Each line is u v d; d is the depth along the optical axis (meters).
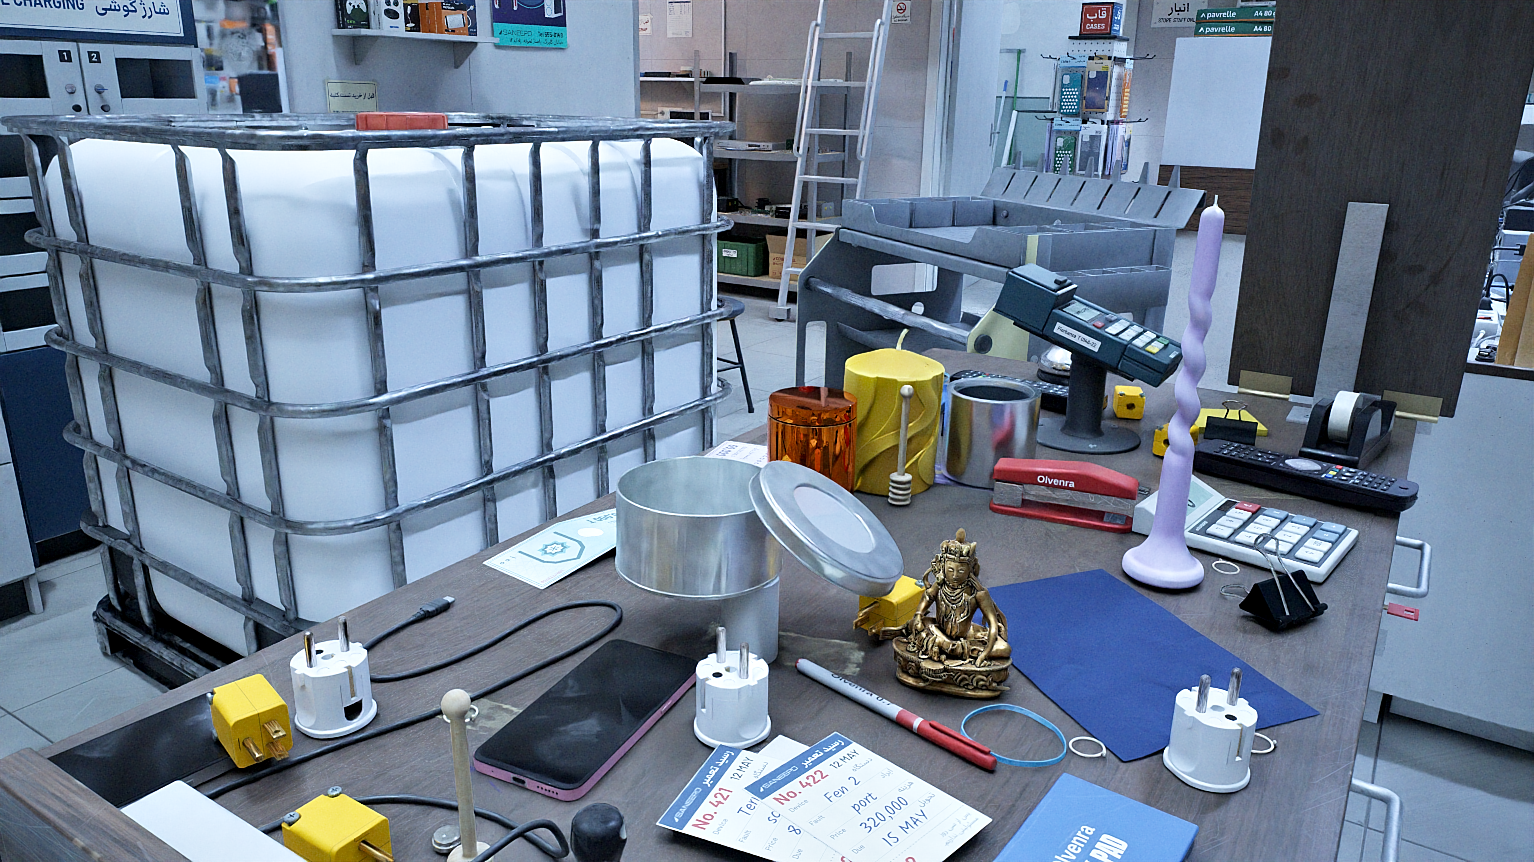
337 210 1.708
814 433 0.894
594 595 0.779
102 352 2.048
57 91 2.663
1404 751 2.135
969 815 0.531
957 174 6.536
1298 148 1.211
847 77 6.385
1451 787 2.025
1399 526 2.084
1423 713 2.223
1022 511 0.933
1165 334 4.249
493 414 2.045
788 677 0.674
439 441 1.948
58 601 2.655
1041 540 0.889
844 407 0.899
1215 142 3.978
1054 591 0.789
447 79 4.046
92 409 2.200
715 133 2.405
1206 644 0.719
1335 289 1.221
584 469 2.290
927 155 6.268
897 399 0.946
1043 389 1.263
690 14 6.942
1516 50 1.071
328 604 1.877
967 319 2.577
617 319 2.289
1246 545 0.853
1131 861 0.497
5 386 2.682
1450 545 2.044
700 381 2.579
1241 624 0.752
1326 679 0.682
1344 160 1.190
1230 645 0.723
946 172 6.417
